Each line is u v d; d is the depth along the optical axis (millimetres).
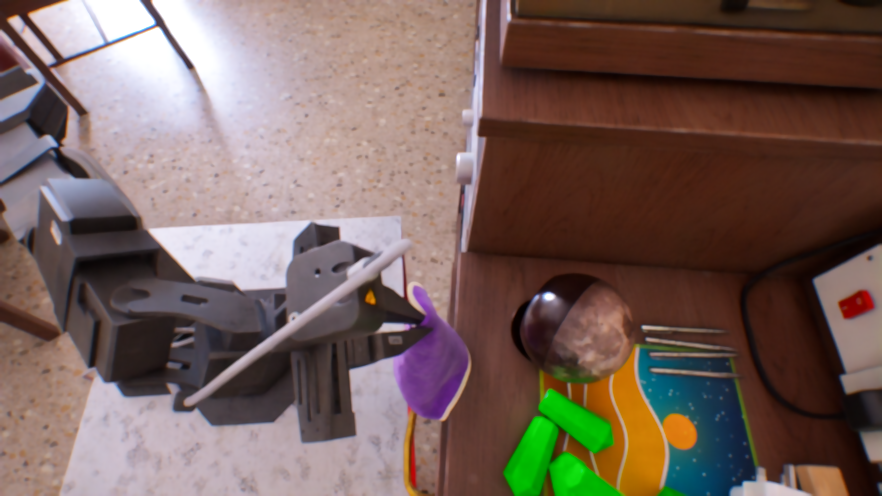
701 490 460
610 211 485
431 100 1729
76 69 1823
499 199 484
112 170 1571
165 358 261
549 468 455
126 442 608
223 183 1541
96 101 1735
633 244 543
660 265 584
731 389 509
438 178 1547
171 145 1625
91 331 233
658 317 552
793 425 492
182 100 1735
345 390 292
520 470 441
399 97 1738
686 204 461
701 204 459
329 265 225
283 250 751
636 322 549
